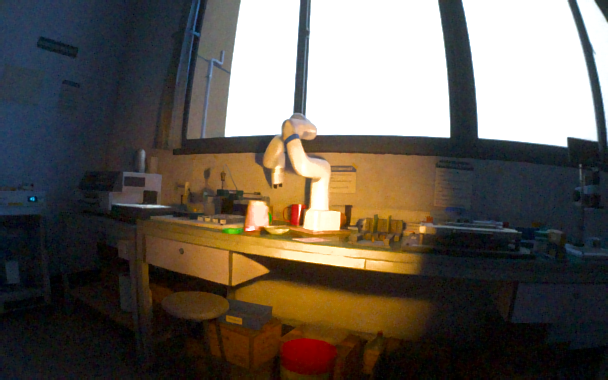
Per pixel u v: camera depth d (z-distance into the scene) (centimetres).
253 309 175.4
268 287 195.4
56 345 129.4
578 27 112.6
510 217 135.8
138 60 252.5
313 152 183.4
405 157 162.3
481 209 145.4
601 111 109.8
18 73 163.5
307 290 184.9
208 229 117.5
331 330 168.3
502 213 140.4
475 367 109.6
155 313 166.9
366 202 171.1
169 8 239.0
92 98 240.8
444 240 96.4
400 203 163.5
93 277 253.9
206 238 115.8
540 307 69.5
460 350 146.2
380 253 90.3
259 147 198.0
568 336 117.5
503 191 140.0
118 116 261.2
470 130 148.0
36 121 190.1
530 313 70.9
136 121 248.7
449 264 81.9
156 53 241.8
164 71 235.9
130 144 251.4
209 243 115.2
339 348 145.8
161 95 236.1
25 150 183.9
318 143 182.6
